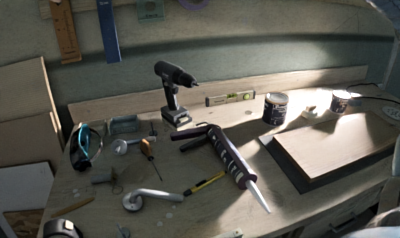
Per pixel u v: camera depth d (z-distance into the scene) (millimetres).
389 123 701
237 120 804
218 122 797
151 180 567
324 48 963
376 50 1068
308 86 1033
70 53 659
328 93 973
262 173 576
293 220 445
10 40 593
